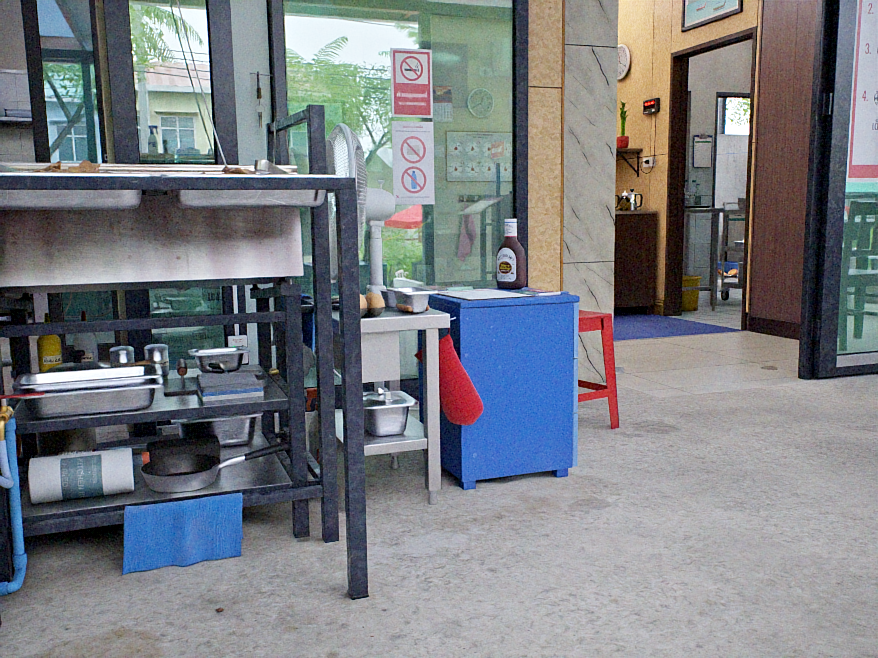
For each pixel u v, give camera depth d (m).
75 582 1.946
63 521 1.926
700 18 6.111
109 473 2.059
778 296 5.550
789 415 3.419
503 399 2.537
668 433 3.164
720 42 5.939
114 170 1.926
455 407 2.386
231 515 2.049
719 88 8.604
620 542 2.124
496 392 2.526
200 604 1.821
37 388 1.937
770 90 5.512
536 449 2.599
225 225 2.014
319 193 1.748
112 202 1.606
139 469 2.305
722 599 1.808
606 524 2.248
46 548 2.152
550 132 3.862
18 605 1.838
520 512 2.346
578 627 1.693
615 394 3.236
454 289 2.779
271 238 2.052
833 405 3.584
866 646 1.613
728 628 1.683
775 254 5.553
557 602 1.802
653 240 6.754
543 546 2.105
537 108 3.824
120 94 3.043
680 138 6.549
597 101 3.919
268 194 1.707
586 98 3.898
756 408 3.547
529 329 2.538
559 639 1.646
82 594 1.883
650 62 6.731
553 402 2.599
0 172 1.514
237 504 2.052
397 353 2.364
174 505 2.008
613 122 3.962
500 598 1.824
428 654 1.597
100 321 1.960
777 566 1.973
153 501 2.052
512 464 2.576
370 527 2.251
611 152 3.979
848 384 4.009
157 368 2.103
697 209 6.837
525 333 2.535
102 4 3.087
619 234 6.638
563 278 3.975
